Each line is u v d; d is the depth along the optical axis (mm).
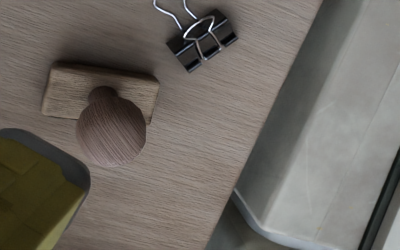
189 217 294
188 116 285
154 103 260
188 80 281
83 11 260
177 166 287
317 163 312
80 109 249
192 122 286
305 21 296
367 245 327
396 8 312
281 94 349
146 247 289
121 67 270
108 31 265
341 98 310
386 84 318
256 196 325
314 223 318
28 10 253
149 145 281
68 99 247
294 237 318
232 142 294
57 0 256
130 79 255
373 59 313
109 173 277
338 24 324
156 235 290
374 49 312
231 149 295
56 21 257
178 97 281
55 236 85
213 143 291
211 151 292
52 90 244
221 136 292
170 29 274
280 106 344
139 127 204
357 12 311
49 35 257
